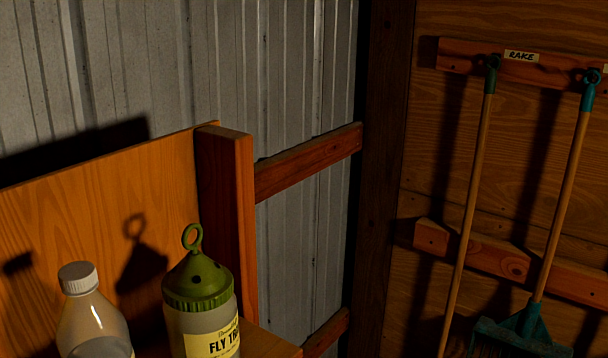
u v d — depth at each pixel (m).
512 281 1.361
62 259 0.582
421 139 1.396
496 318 1.430
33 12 0.649
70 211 0.576
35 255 0.549
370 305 1.721
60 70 0.706
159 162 0.678
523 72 1.126
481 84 1.238
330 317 1.763
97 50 0.750
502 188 1.294
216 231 0.762
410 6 1.280
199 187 0.751
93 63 0.750
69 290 0.469
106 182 0.612
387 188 1.519
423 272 1.540
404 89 1.374
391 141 1.456
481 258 1.337
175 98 0.913
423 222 1.433
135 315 0.709
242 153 0.687
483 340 1.408
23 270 0.540
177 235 0.744
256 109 1.121
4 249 0.514
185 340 0.618
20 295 0.543
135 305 0.705
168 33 0.858
